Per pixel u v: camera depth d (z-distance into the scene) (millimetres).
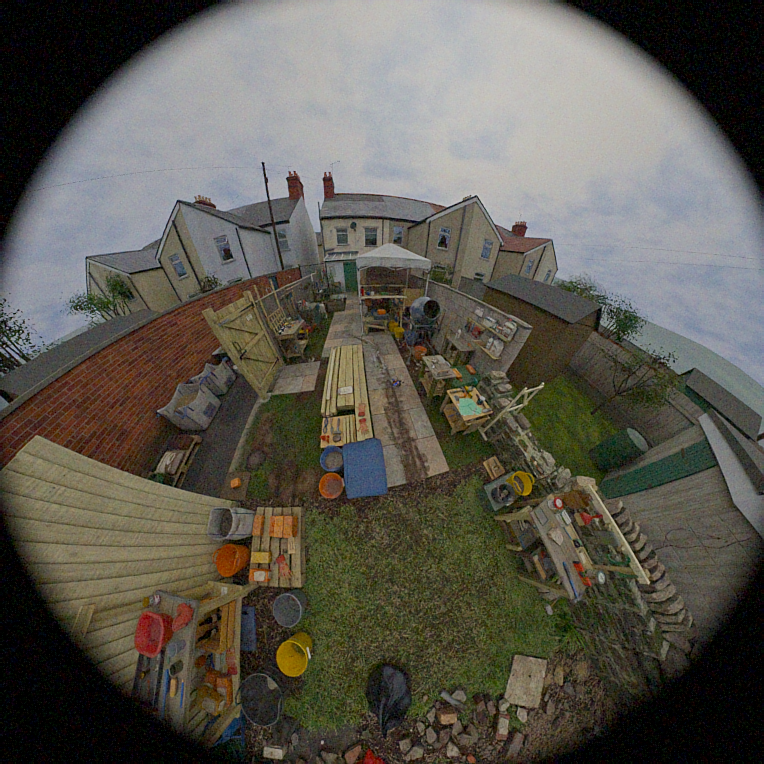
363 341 4166
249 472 1490
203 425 1733
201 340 2254
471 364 2951
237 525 833
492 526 1232
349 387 2450
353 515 1364
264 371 2526
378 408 2520
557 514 771
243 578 653
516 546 926
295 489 1484
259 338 2363
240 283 3406
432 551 1103
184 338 1819
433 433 2208
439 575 915
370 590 818
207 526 721
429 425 2312
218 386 2263
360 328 4820
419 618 628
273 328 2698
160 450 1120
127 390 790
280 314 3027
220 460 1507
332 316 5633
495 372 2046
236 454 1636
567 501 742
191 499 692
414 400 2683
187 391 1817
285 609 542
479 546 1092
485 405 1953
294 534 1012
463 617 597
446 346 3180
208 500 853
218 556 636
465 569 937
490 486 1412
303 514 1254
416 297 4084
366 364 3391
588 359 2733
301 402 2499
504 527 1165
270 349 2783
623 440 1138
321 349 3810
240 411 2196
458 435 2184
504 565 899
